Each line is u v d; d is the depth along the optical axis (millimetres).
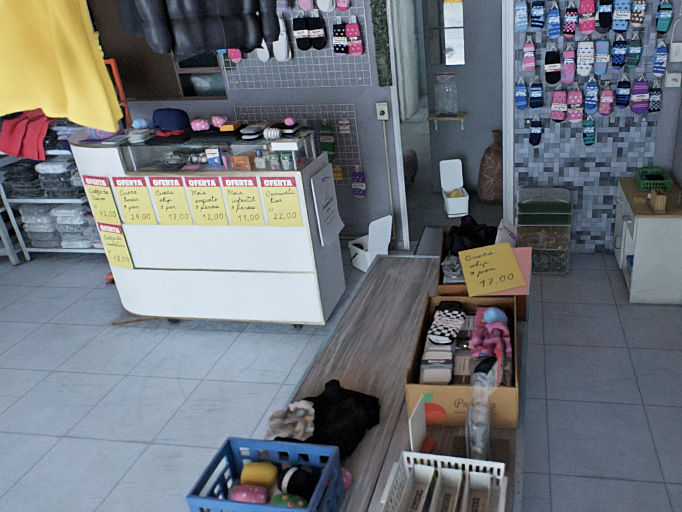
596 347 3036
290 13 3702
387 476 1486
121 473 2383
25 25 1110
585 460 2326
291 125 2937
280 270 3108
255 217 2985
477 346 1781
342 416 1643
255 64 3878
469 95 4996
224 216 3010
